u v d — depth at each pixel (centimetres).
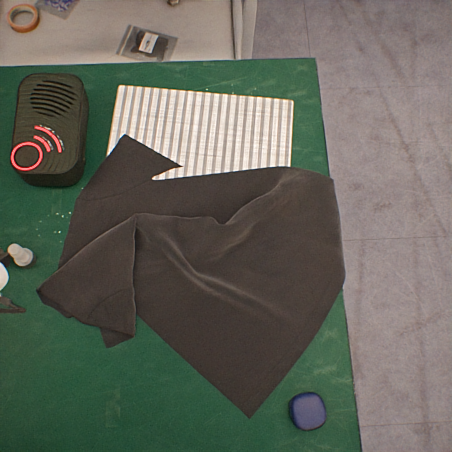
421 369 165.2
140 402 84.6
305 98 102.4
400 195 183.1
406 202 182.4
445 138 190.3
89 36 176.7
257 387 85.5
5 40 175.5
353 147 188.4
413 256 176.5
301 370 86.7
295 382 86.1
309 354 87.5
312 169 97.8
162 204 94.6
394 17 206.1
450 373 165.0
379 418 160.5
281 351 87.3
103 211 94.0
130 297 87.4
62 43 175.6
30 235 92.7
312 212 94.9
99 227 93.0
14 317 88.3
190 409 84.5
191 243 91.2
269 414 84.5
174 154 97.9
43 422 83.4
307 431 83.8
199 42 176.9
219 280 90.0
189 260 90.1
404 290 172.8
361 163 186.5
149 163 97.0
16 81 102.1
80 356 86.6
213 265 91.1
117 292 87.3
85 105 96.1
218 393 85.3
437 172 186.1
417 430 159.7
